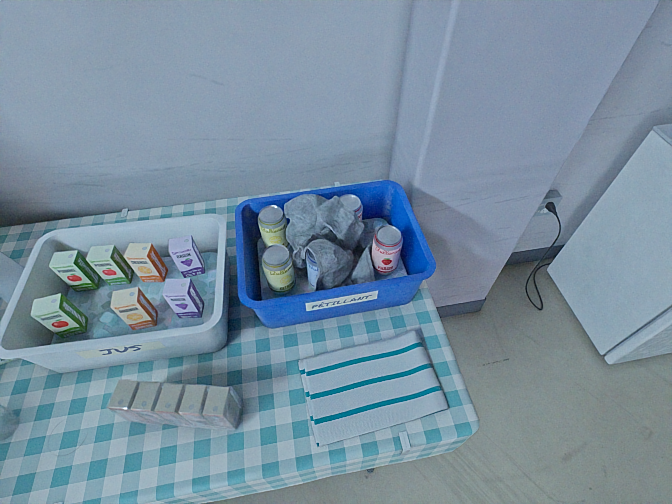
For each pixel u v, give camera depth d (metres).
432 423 0.759
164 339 0.750
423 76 0.869
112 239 0.903
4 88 0.860
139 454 0.725
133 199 1.169
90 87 0.892
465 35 0.735
